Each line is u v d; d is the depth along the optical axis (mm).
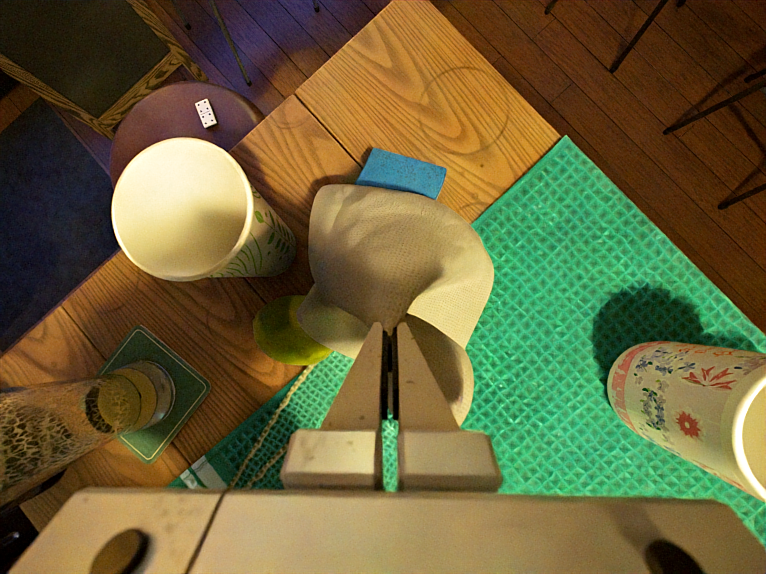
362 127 268
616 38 1248
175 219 199
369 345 101
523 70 1264
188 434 268
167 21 1356
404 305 115
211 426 267
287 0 1329
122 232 164
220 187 209
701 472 241
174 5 1251
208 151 167
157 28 1115
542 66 1260
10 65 963
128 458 270
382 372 93
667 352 211
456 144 263
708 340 244
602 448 246
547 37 1263
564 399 249
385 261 135
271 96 1319
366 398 79
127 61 1132
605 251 251
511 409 251
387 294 119
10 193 1363
